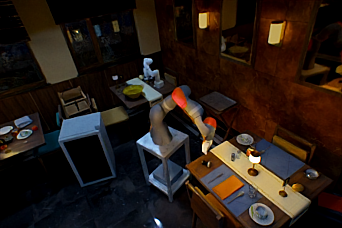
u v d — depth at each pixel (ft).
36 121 10.638
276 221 5.540
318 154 8.251
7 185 10.878
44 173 11.164
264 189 6.277
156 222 8.422
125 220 8.635
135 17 13.612
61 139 8.680
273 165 6.923
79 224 8.745
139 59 14.885
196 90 13.566
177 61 14.179
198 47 11.797
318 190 6.113
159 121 7.527
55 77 12.647
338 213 6.390
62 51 12.280
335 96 7.008
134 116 14.519
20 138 9.545
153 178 9.517
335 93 6.906
